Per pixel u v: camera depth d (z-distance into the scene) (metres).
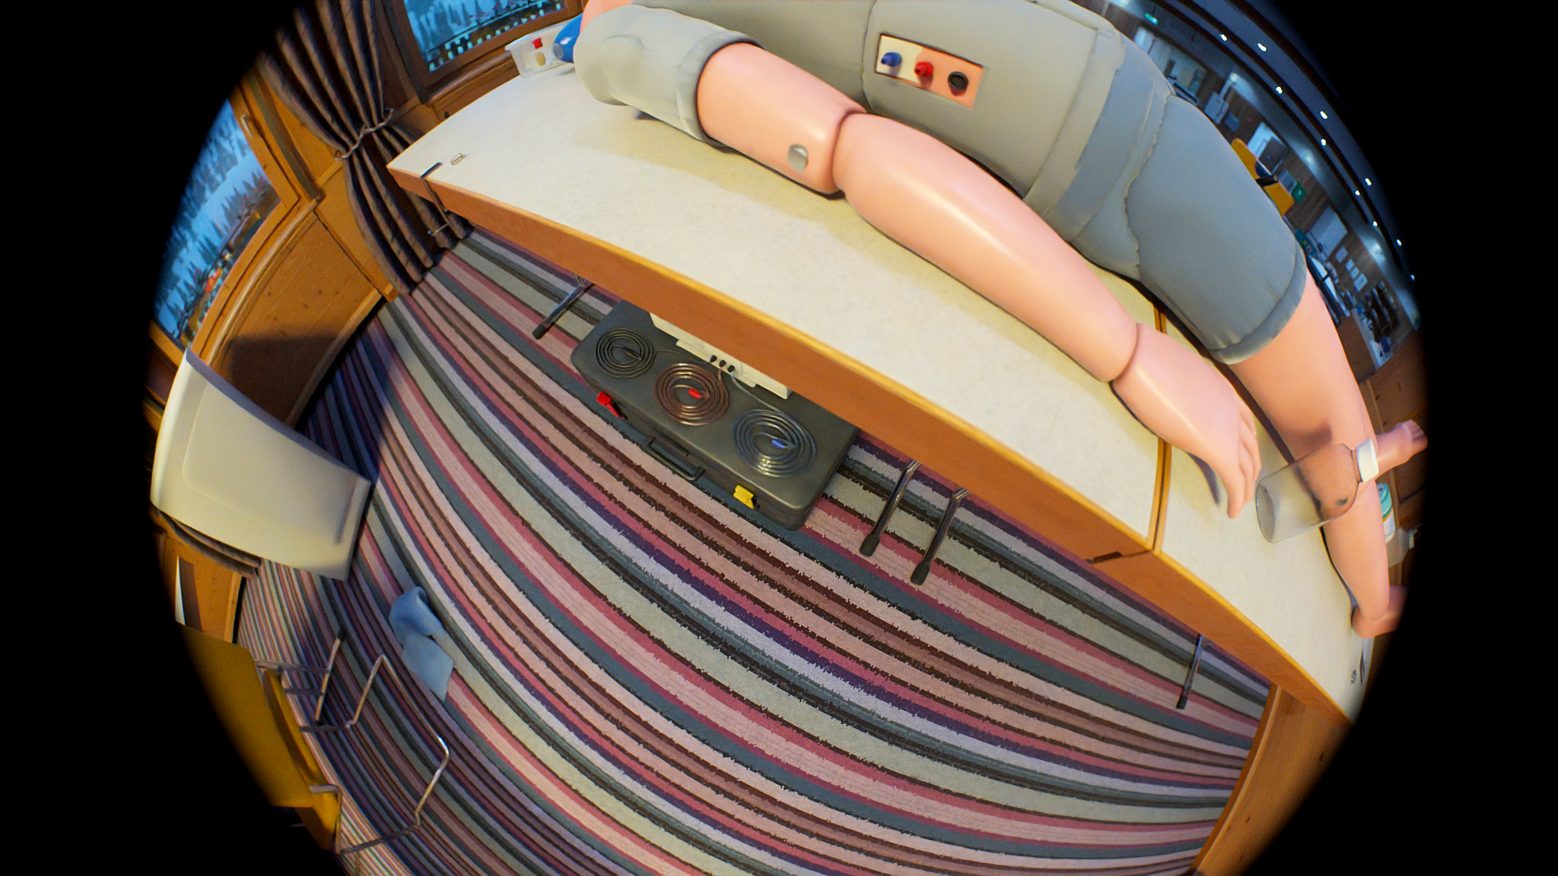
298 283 0.679
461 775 0.517
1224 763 0.399
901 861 0.510
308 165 0.467
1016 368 0.205
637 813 0.564
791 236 0.244
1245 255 0.123
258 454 0.358
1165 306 0.246
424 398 1.006
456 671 0.663
